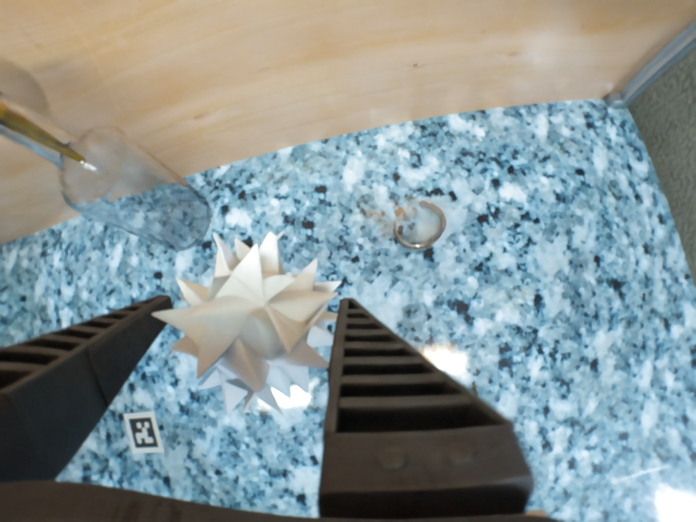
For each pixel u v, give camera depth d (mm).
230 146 436
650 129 827
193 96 324
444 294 422
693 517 342
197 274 449
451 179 448
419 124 466
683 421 361
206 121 371
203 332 114
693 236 759
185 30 239
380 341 98
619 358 387
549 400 387
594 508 351
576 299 407
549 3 270
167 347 434
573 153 443
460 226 436
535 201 435
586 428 374
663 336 385
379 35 301
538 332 404
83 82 250
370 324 106
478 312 415
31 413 59
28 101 249
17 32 199
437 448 51
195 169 467
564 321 404
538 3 270
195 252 455
